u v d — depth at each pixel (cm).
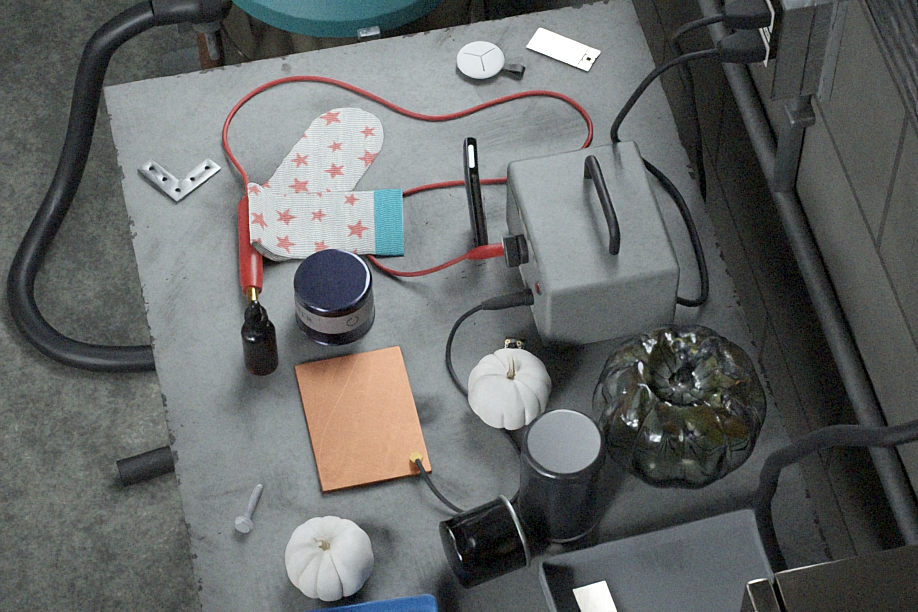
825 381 253.1
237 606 223.7
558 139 254.9
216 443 233.7
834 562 171.8
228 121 255.9
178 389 237.3
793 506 229.4
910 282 219.4
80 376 337.6
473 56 259.9
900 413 229.6
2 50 371.8
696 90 284.6
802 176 247.5
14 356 339.6
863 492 246.8
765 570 225.2
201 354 239.6
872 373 236.1
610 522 228.6
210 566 226.1
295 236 247.1
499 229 248.2
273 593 224.4
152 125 256.3
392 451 232.4
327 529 222.4
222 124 256.3
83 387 336.6
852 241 234.6
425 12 317.1
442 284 244.3
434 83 259.4
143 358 335.2
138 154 254.0
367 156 253.3
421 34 263.3
